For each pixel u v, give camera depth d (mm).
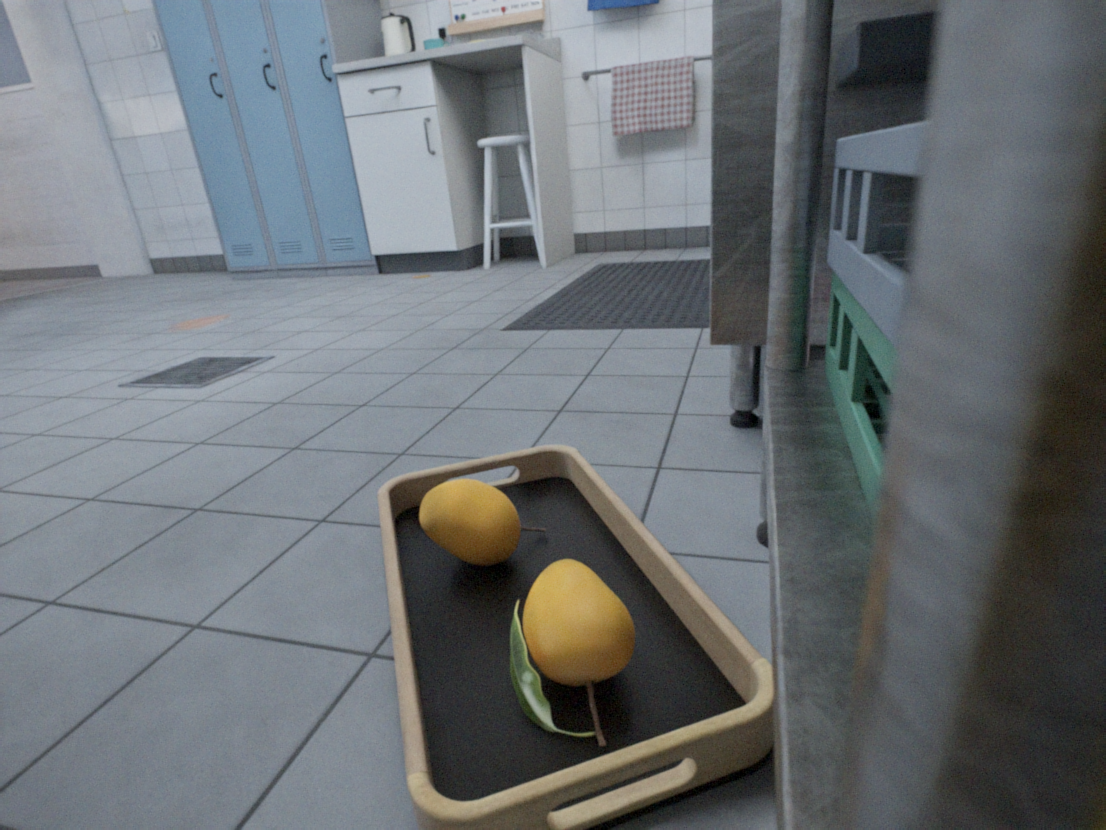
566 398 1137
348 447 1004
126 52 3443
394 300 2287
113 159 3713
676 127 2745
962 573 61
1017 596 57
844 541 316
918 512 64
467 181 2873
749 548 654
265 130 2892
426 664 522
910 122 714
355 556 702
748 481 789
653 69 2685
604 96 2856
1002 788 64
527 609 486
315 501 837
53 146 3821
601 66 2811
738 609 567
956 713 65
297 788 433
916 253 61
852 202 421
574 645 440
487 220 2816
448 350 1535
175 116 3513
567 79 2871
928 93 699
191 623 614
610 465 864
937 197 57
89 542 783
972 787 67
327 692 514
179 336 1986
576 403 1108
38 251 4193
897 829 77
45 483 969
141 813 425
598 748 432
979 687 62
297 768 448
